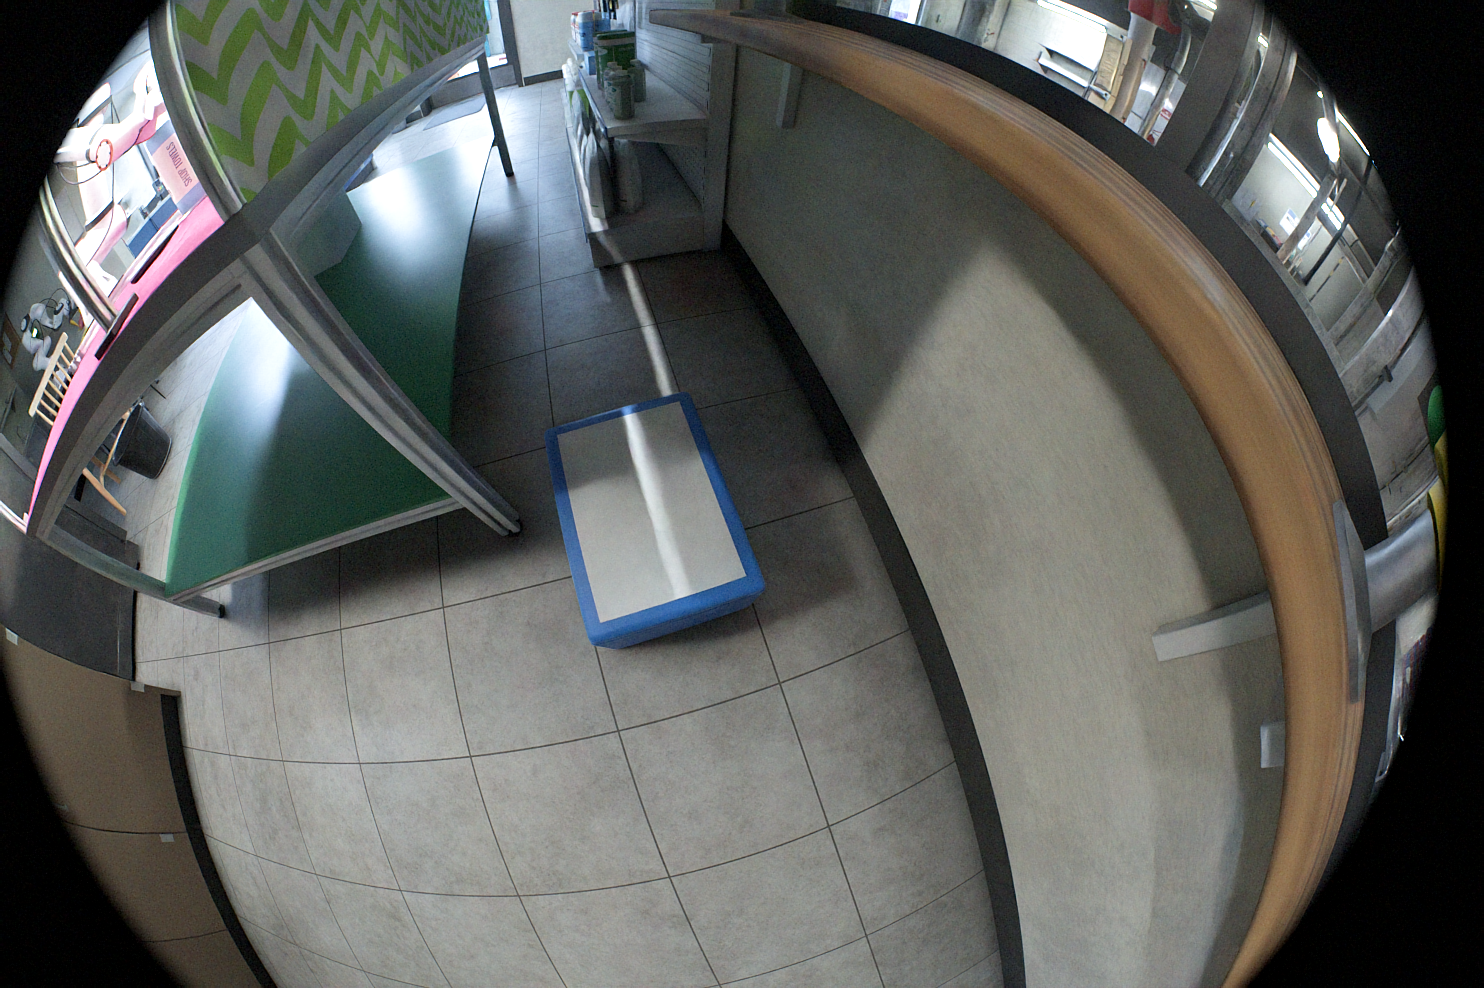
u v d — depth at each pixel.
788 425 0.925
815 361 0.873
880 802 0.594
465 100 2.523
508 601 0.726
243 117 0.080
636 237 1.077
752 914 0.492
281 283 0.194
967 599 0.563
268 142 0.119
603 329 1.028
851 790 0.606
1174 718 0.205
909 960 0.415
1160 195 0.168
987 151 0.126
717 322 1.055
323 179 0.223
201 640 0.551
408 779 0.549
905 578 0.726
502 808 0.555
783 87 0.536
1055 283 0.296
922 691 0.687
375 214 0.991
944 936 0.436
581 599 0.535
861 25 0.377
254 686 0.550
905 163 0.418
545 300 1.076
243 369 0.680
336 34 0.132
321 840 0.427
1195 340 0.073
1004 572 0.475
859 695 0.685
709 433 0.905
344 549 0.735
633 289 1.102
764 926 0.479
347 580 0.706
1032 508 0.410
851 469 0.840
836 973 0.415
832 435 0.884
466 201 0.969
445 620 0.698
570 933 0.448
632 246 1.102
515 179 1.464
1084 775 0.320
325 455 0.582
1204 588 0.191
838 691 0.688
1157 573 0.246
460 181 1.048
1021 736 0.452
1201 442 0.187
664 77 0.996
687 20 0.332
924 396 0.564
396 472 0.577
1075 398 0.318
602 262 1.120
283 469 0.563
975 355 0.442
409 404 0.420
